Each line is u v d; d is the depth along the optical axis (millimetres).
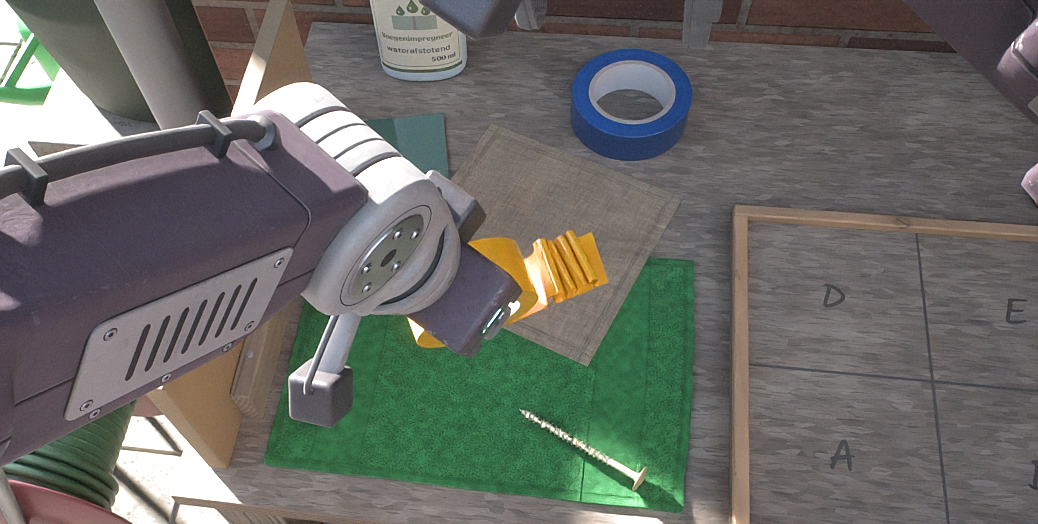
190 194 251
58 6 1387
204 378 703
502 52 980
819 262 815
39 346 205
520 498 743
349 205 290
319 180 287
